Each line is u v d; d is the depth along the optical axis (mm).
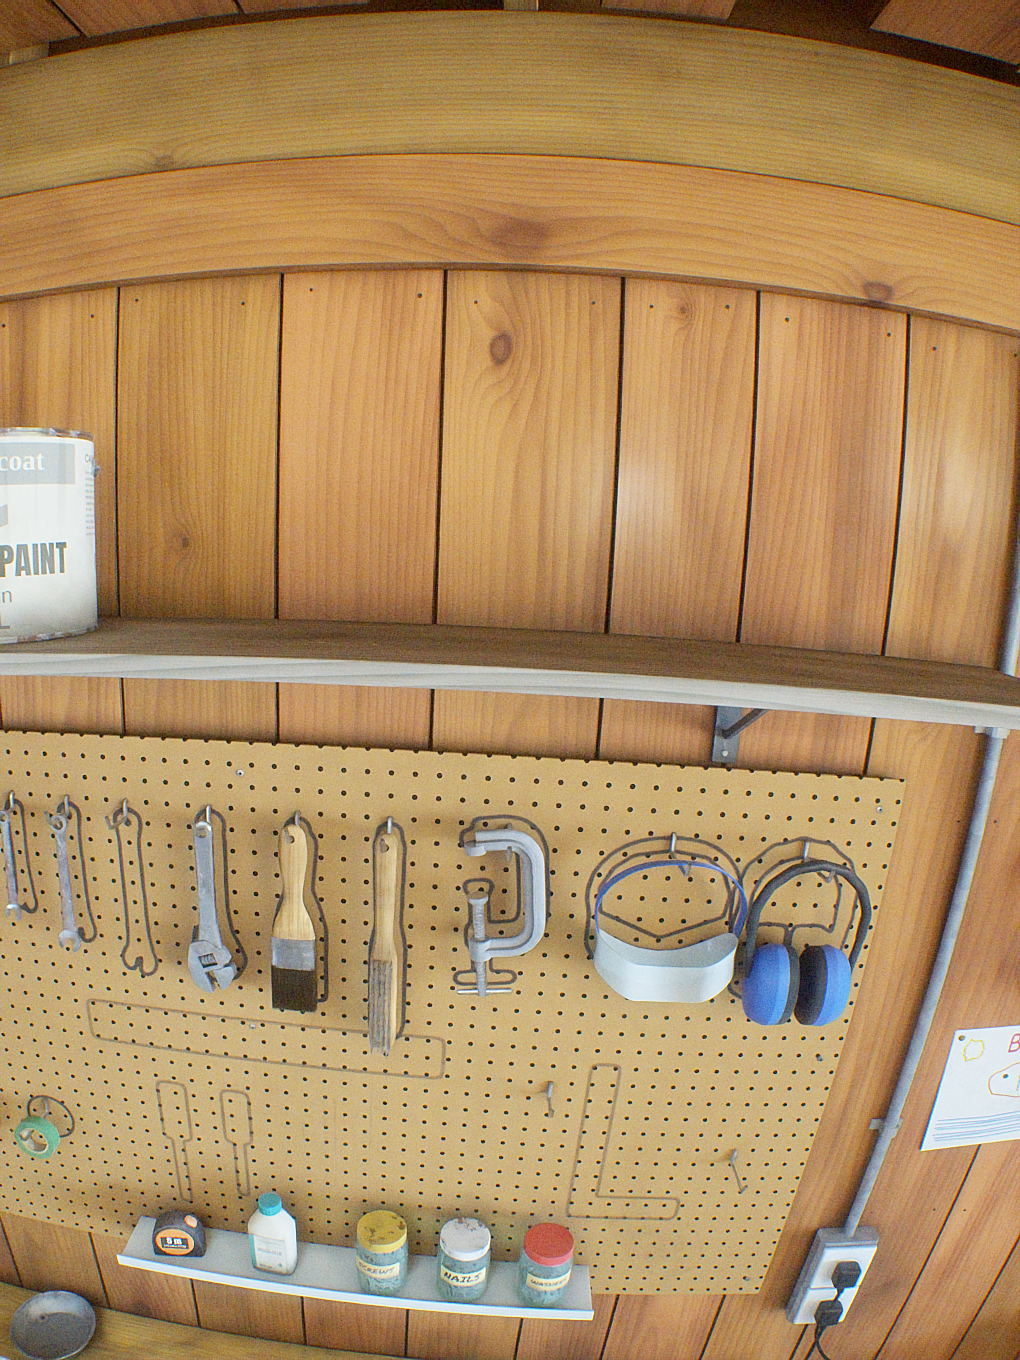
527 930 881
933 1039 939
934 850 871
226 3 652
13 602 687
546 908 911
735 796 852
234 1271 1041
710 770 848
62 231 755
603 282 742
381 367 791
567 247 719
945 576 784
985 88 618
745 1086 954
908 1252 1048
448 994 956
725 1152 986
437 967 947
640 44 661
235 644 686
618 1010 940
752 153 684
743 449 775
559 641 760
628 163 685
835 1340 1116
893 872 884
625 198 697
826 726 846
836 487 774
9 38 664
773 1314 1105
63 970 1008
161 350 805
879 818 841
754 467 779
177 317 793
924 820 862
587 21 659
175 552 868
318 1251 1088
